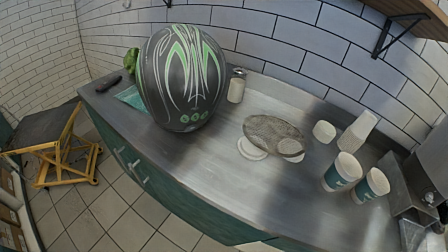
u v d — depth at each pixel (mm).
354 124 385
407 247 119
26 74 824
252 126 442
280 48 513
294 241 223
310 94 538
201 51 268
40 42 843
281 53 522
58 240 503
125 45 955
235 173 328
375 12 240
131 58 581
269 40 515
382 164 366
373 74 358
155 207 971
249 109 536
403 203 200
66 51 1255
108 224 766
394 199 242
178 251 756
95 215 779
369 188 233
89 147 1115
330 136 425
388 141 412
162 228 860
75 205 768
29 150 450
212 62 284
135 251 684
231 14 517
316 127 466
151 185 607
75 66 1491
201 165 332
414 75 244
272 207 270
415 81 250
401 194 223
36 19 641
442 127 134
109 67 1290
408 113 317
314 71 492
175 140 378
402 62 260
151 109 317
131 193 1008
